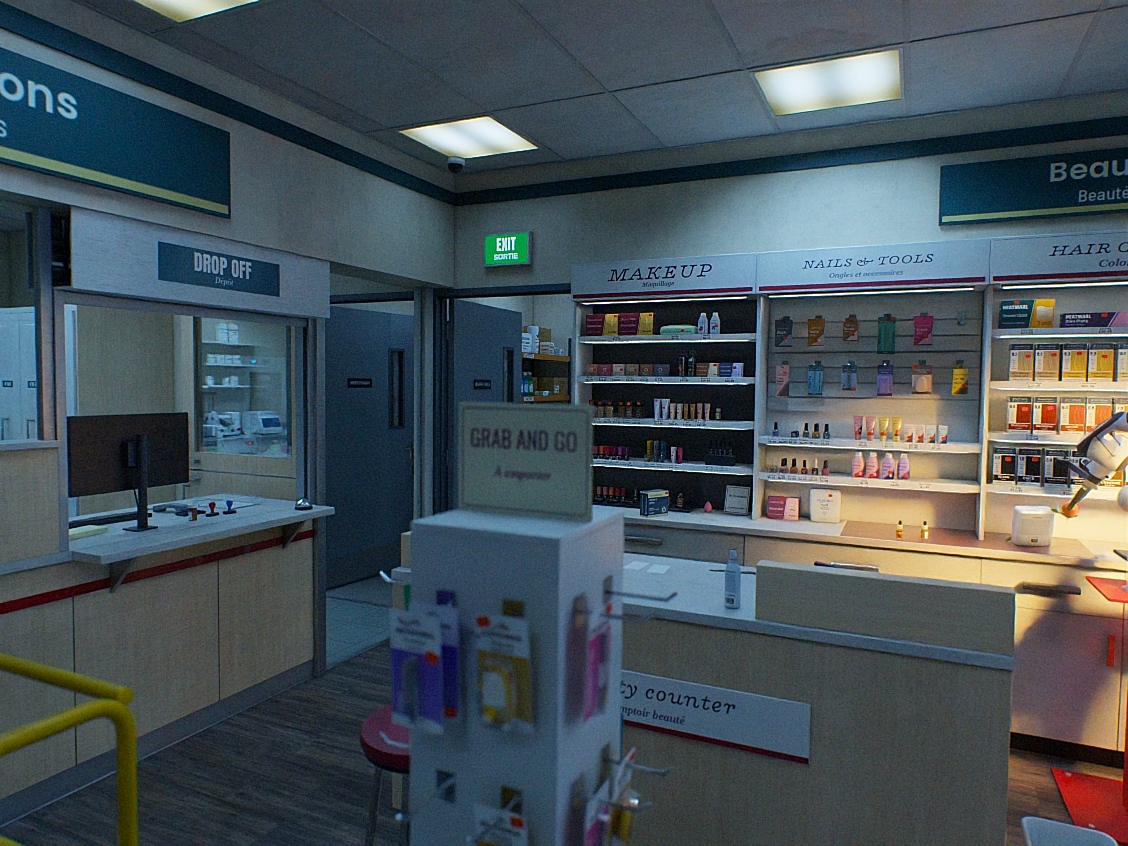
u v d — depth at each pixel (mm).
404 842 2113
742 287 3712
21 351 5469
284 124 3452
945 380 3580
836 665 1927
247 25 2775
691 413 3934
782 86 3272
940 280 3342
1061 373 3252
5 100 2383
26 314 5427
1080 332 3181
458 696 903
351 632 4630
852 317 3743
